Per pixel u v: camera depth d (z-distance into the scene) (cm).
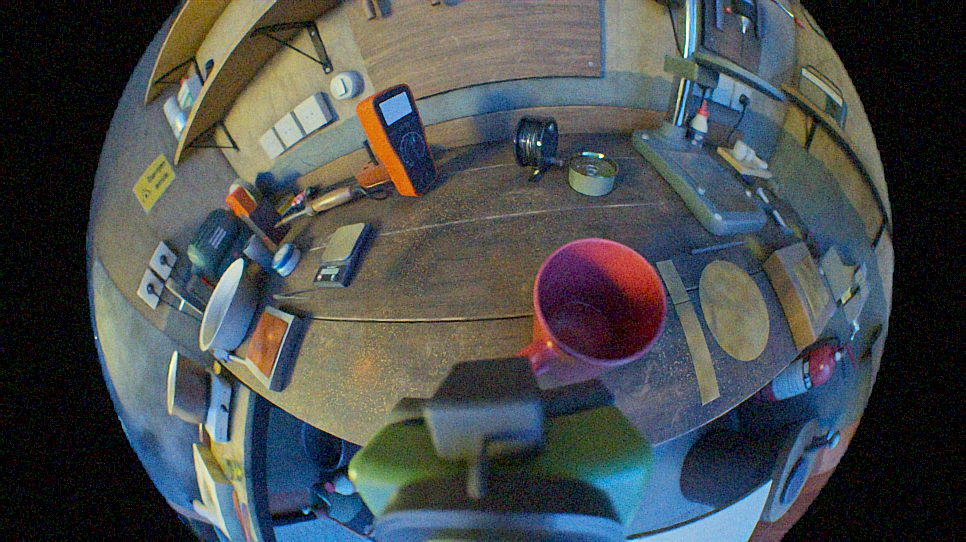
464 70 33.5
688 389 12.7
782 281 11.9
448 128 43.8
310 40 21.3
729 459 23.7
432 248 28.7
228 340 20.4
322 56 25.4
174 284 14.5
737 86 20.2
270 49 16.3
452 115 43.3
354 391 18.2
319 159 47.9
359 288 26.8
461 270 25.7
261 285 32.9
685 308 17.3
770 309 12.7
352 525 34.3
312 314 25.4
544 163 29.2
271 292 30.5
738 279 16.7
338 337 22.5
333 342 22.2
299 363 20.7
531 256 25.2
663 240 22.9
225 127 27.3
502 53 30.6
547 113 40.6
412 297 24.5
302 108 32.3
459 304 23.0
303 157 46.2
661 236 23.4
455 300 23.4
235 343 22.2
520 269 24.4
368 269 28.6
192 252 21.5
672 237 22.9
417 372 19.0
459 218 31.3
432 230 30.9
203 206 29.5
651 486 44.1
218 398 16.7
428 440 5.5
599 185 27.6
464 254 27.1
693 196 23.4
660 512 32.6
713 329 14.9
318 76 29.3
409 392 17.9
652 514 33.6
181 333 17.7
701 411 10.9
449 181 38.3
